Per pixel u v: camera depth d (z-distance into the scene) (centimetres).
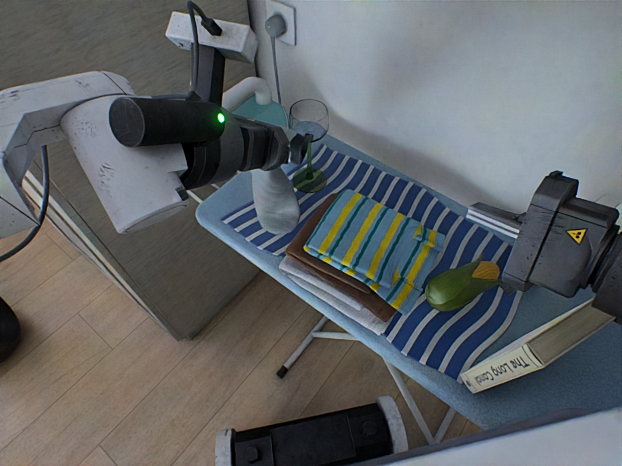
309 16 75.9
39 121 26.9
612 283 29.3
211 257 125.7
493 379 46.8
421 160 82.8
